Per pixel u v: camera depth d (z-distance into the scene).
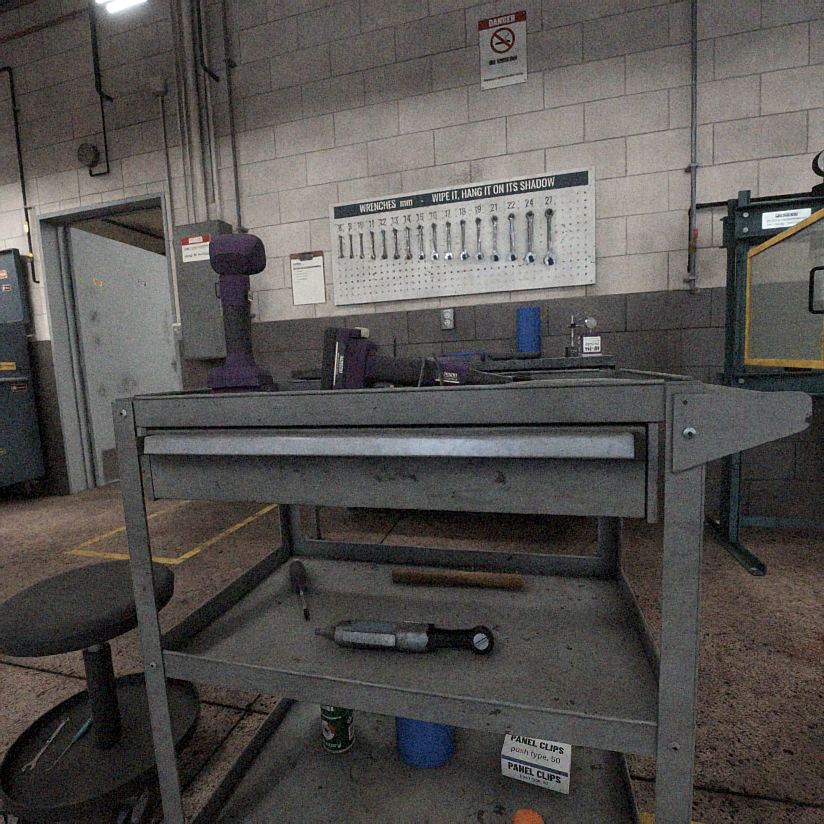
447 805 0.785
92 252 3.716
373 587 0.887
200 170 2.867
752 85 2.126
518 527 2.433
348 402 0.528
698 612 0.453
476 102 2.454
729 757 0.990
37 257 3.374
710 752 1.006
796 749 0.998
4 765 0.914
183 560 2.201
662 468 2.431
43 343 3.456
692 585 0.452
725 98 2.160
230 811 0.790
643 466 0.454
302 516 2.781
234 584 0.861
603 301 2.410
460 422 0.497
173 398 0.590
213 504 3.117
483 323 2.585
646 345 2.383
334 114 2.664
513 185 2.436
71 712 1.088
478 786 0.818
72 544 2.474
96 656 0.958
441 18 2.449
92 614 0.856
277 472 0.564
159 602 0.949
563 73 2.329
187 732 0.981
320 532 2.400
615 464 0.461
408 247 2.609
